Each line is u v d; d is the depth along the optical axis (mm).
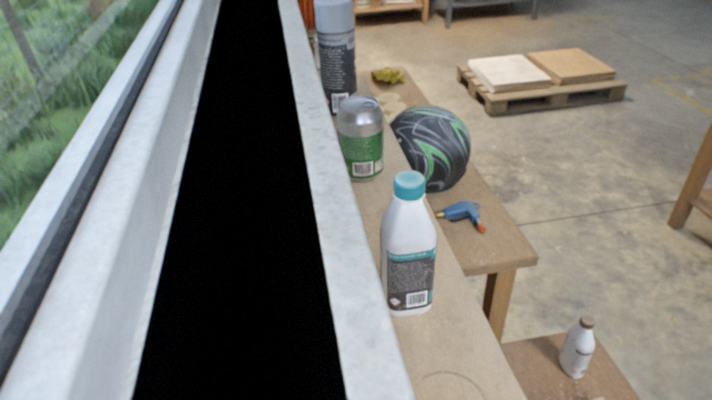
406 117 1506
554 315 2259
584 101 4017
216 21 784
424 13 5957
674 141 3479
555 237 2700
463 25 5908
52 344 208
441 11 6444
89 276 242
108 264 250
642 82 4327
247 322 277
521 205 2949
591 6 6327
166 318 282
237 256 323
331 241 331
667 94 4107
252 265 315
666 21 5690
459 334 481
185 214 363
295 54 640
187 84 509
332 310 281
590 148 3452
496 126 3780
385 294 499
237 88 555
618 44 5137
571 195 3009
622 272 2462
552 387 1013
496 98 3858
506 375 442
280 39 694
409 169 730
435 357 460
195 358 259
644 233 2694
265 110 504
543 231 2746
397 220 433
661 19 5759
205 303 290
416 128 1473
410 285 470
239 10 834
